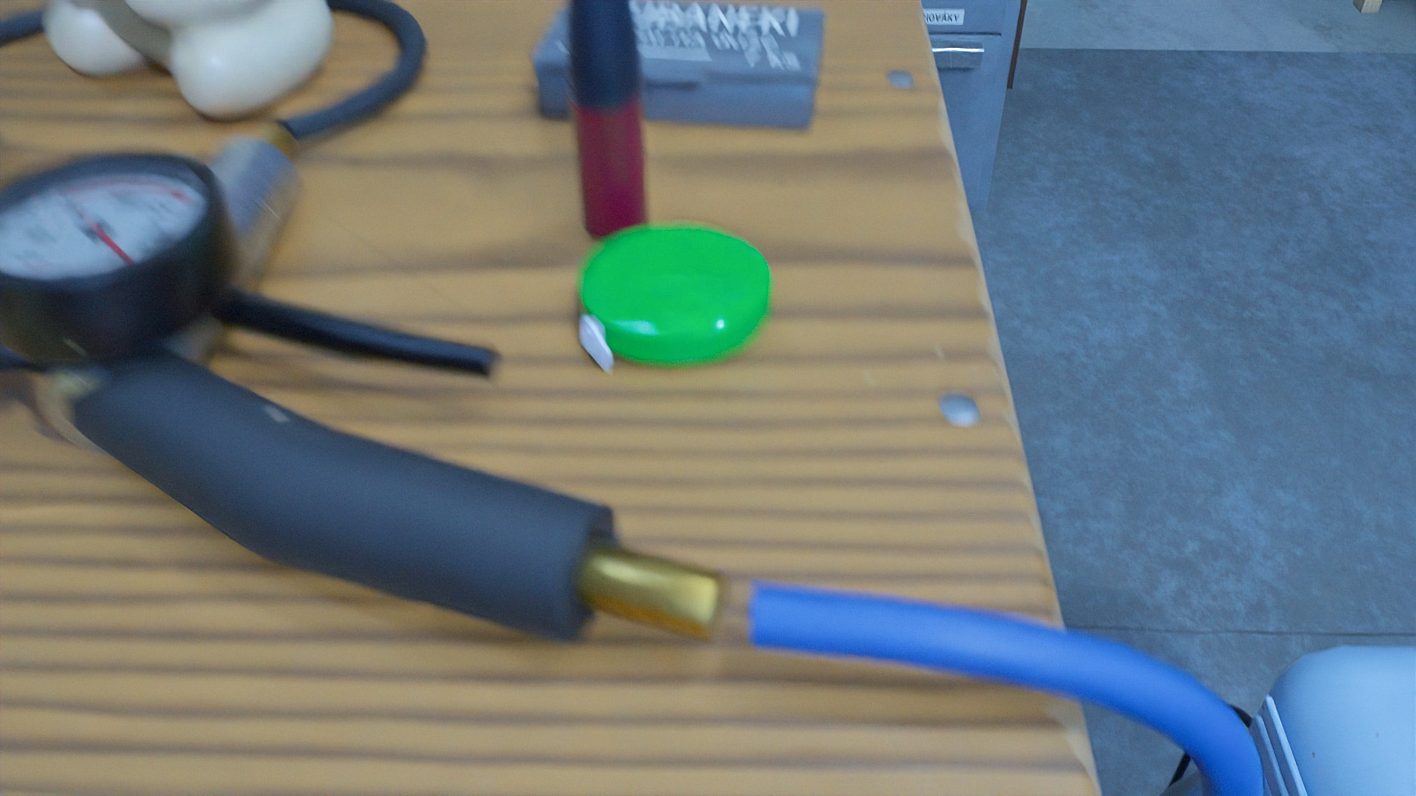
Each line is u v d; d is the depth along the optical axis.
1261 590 1.184
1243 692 1.094
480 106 0.394
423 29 0.441
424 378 0.289
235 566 0.245
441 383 0.288
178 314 0.248
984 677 0.208
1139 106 1.947
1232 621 1.156
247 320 0.283
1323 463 1.318
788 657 0.226
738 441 0.271
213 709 0.219
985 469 0.263
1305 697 0.556
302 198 0.353
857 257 0.325
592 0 0.285
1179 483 1.298
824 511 0.254
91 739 0.214
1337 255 1.621
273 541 0.228
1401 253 1.622
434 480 0.223
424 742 0.213
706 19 0.394
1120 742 1.057
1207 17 2.206
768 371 0.290
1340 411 1.382
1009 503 0.255
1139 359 1.459
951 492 0.258
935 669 0.209
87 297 0.235
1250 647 1.132
